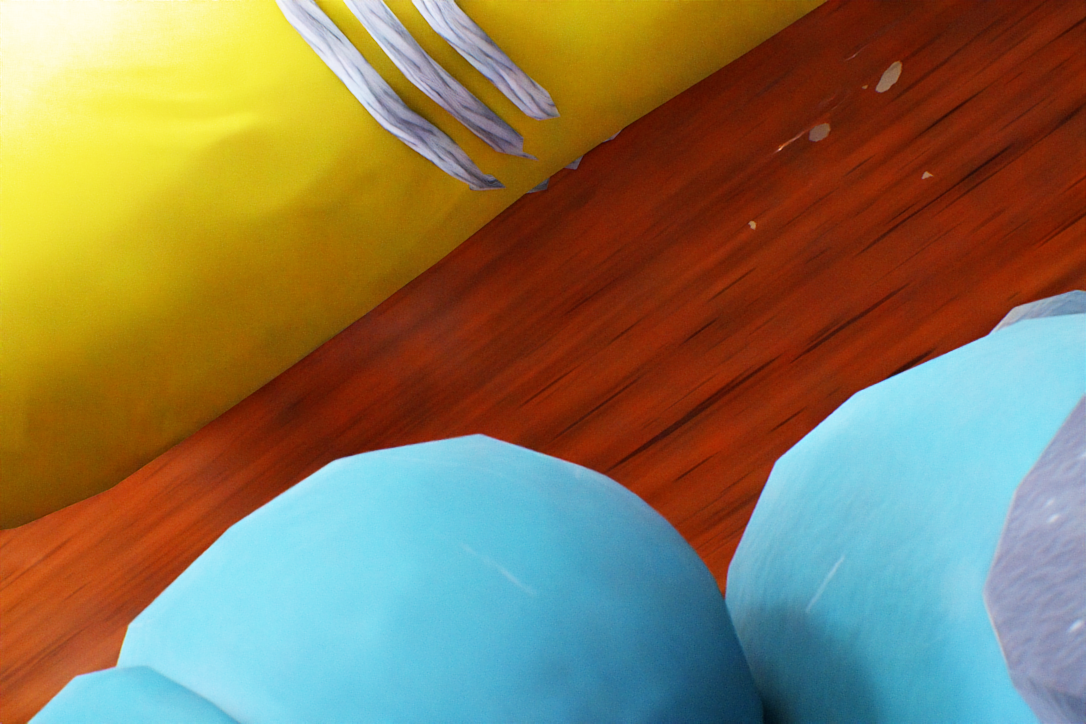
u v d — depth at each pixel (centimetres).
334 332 25.5
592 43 23.4
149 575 29.9
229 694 7.0
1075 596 6.4
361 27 23.4
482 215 24.9
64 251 24.3
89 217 24.1
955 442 7.6
